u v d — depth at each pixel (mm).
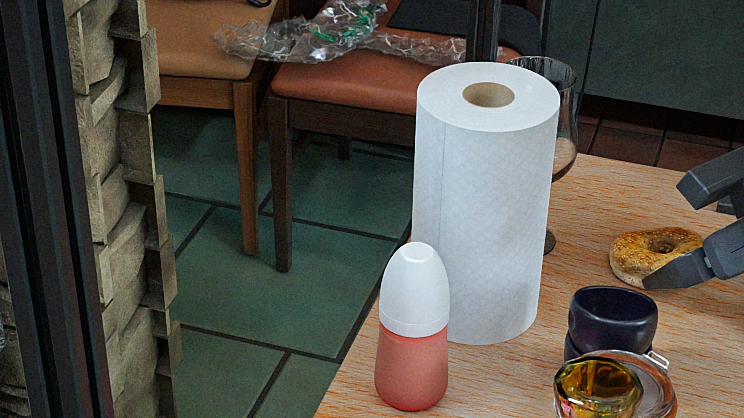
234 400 2406
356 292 2677
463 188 1136
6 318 1207
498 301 1203
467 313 1209
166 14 2637
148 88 1182
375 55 2510
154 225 1288
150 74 1181
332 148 3136
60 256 584
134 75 1214
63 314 601
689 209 1422
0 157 561
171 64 2524
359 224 2877
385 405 1159
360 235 2845
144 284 1327
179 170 3045
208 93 2564
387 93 2423
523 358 1215
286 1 2893
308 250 2794
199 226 2866
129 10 1156
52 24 540
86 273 611
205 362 2491
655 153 3142
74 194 586
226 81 2544
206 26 2605
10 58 531
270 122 2520
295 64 2502
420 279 1078
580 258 1345
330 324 2591
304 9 3017
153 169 1226
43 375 630
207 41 2561
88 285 615
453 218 1157
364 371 1196
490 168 1120
